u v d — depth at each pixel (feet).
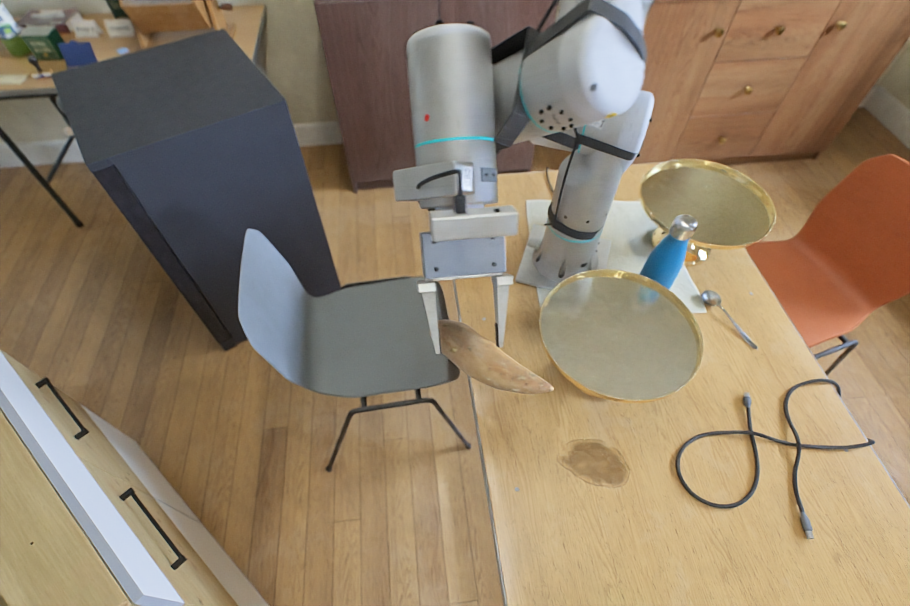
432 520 5.043
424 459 5.414
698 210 3.581
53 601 2.320
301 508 5.113
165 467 5.365
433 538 4.943
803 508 2.781
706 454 2.997
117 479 3.537
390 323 4.710
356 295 4.910
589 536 2.726
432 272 1.957
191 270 5.081
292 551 4.874
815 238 5.152
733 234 3.442
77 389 5.917
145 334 6.379
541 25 1.717
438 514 5.077
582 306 3.080
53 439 3.054
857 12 6.357
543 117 1.757
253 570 4.776
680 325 2.995
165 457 5.429
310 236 5.663
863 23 6.488
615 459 2.977
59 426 3.381
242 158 4.539
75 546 2.459
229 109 4.294
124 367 6.093
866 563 2.646
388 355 4.502
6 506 2.572
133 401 5.824
